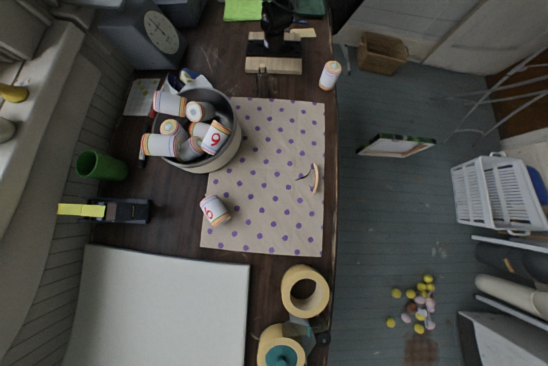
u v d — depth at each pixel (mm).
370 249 1089
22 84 271
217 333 341
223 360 329
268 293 374
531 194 900
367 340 978
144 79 478
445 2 968
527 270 904
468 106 1302
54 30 296
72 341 331
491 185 1075
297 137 440
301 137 440
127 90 473
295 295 373
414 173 1183
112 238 394
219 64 485
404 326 988
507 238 1082
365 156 1205
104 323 339
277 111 453
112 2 287
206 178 422
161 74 482
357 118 1260
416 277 1049
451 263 1060
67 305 370
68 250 373
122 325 339
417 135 1240
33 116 264
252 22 520
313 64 485
